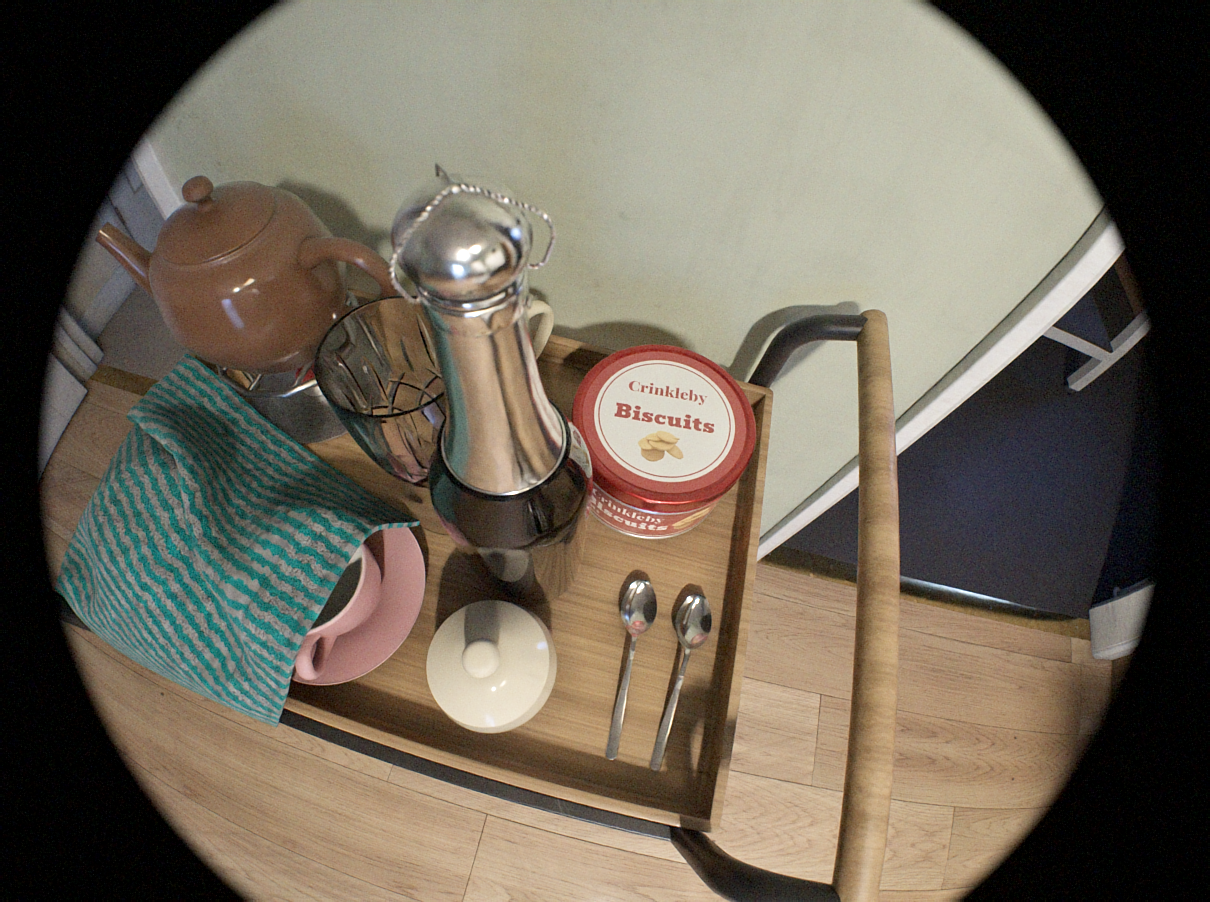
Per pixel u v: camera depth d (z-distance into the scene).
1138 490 1.357
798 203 0.360
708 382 0.394
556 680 0.365
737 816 0.916
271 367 0.349
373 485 0.423
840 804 0.934
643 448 0.362
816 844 0.897
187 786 0.837
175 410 0.389
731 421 0.379
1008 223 0.320
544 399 0.200
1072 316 1.346
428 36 0.308
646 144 0.350
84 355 1.192
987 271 0.360
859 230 0.365
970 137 0.280
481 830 0.874
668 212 0.397
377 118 0.373
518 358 0.161
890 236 0.361
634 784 0.337
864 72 0.269
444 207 0.114
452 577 0.393
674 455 0.362
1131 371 1.617
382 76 0.340
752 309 0.464
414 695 0.352
